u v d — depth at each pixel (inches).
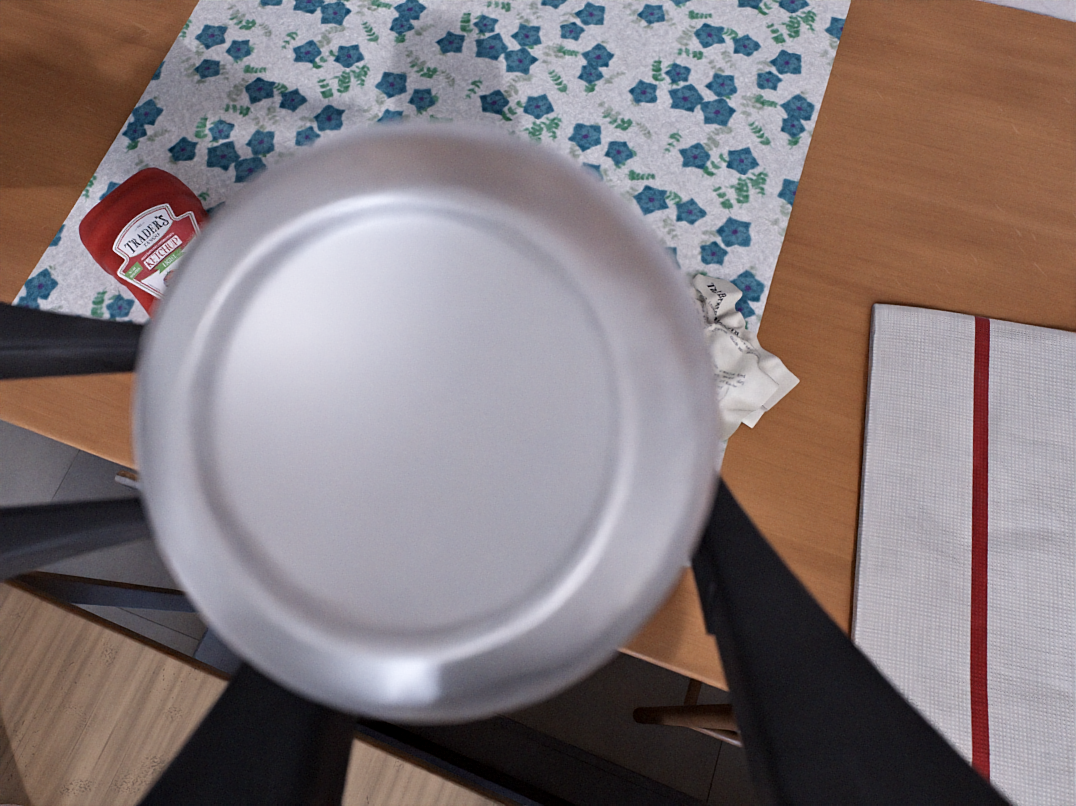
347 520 3.26
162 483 3.10
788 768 4.12
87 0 26.07
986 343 20.22
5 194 23.52
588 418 3.04
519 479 3.17
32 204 23.36
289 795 4.32
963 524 18.71
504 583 3.06
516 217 2.86
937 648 17.78
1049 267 21.30
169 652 26.37
